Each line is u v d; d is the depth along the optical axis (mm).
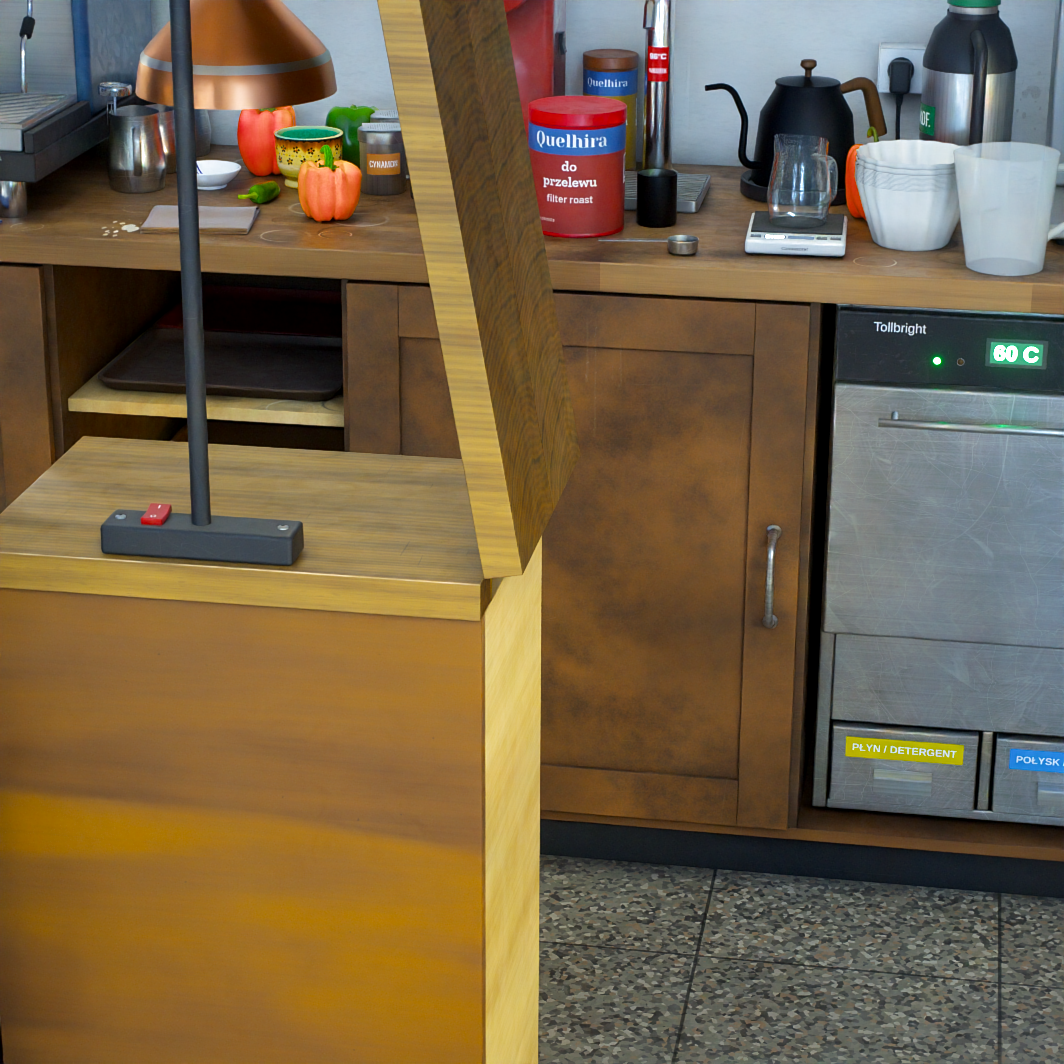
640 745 3551
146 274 3872
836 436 3376
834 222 3423
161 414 3542
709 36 3810
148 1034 2225
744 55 3811
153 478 2253
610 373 3374
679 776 3549
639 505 3430
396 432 3444
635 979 3374
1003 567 3399
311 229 3473
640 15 3816
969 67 3506
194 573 2059
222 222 3474
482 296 1972
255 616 2069
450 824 2104
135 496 2209
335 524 2147
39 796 2161
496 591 2097
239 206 3597
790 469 3369
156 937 2189
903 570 3424
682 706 3520
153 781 2137
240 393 3558
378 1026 2182
